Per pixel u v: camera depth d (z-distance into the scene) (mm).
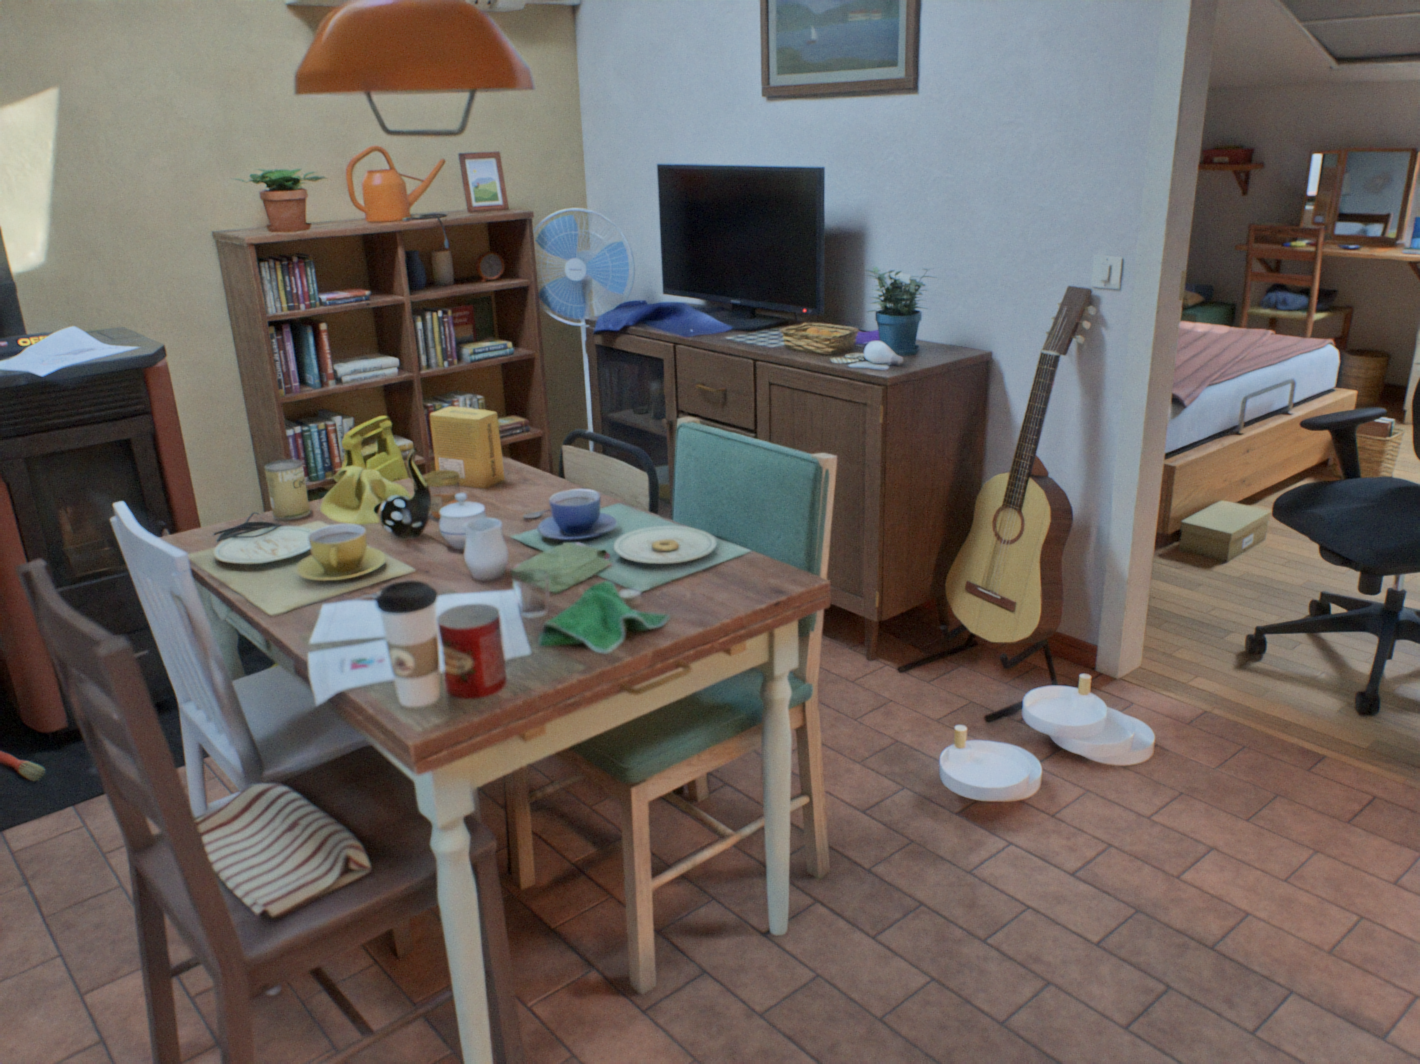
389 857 1783
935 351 3247
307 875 1729
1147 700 3086
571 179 4478
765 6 3550
